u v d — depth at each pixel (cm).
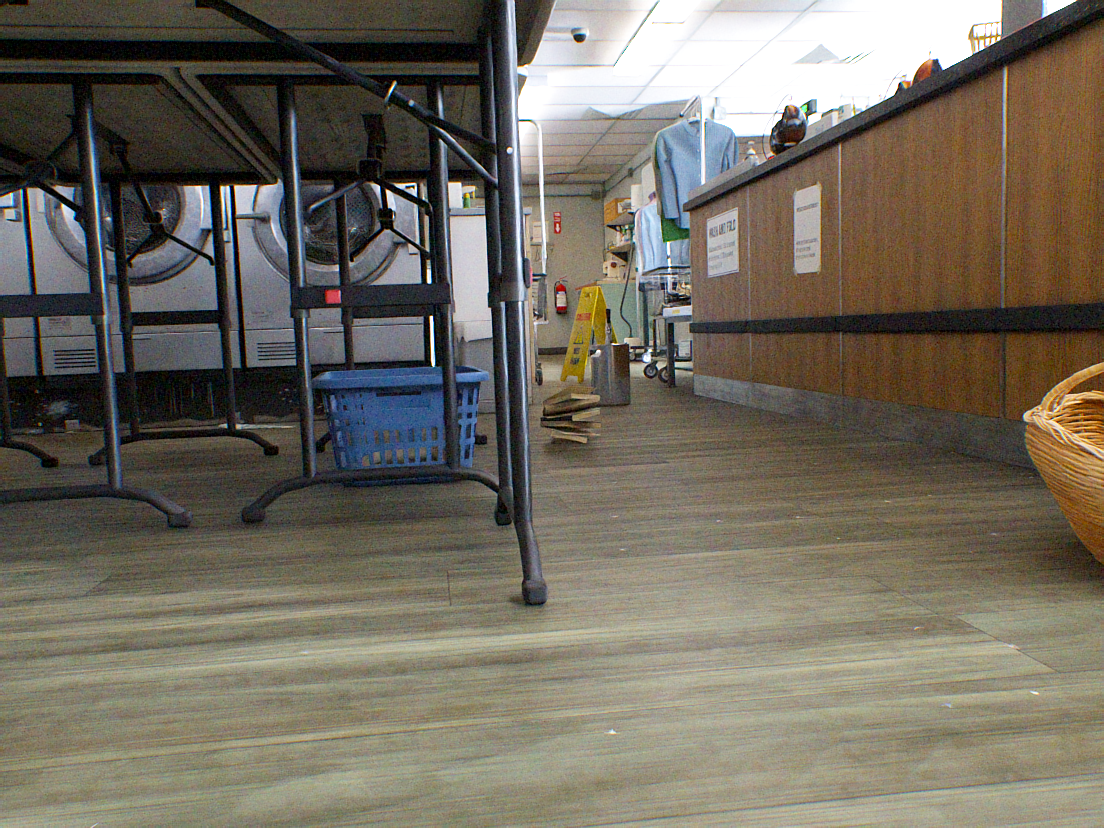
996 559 128.7
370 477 176.7
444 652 99.2
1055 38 188.1
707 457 237.3
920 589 115.8
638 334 993.1
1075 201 184.7
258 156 234.1
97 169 166.0
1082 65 181.2
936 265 235.2
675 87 790.6
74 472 254.5
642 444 268.5
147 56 152.6
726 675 89.8
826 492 183.1
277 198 369.3
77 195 361.3
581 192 1287.7
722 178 392.7
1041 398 197.6
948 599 111.4
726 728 78.1
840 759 71.9
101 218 166.7
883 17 629.4
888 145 256.2
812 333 312.3
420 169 278.2
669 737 76.8
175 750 78.0
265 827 65.1
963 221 222.7
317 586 127.7
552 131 945.7
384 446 208.9
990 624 101.9
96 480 237.6
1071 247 186.4
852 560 130.8
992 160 210.5
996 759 71.1
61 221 357.6
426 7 142.9
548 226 1285.5
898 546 137.9
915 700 82.5
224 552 150.6
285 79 168.3
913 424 250.8
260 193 367.0
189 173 265.7
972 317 218.1
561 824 64.0
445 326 176.2
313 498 198.3
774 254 342.5
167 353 373.0
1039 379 198.0
